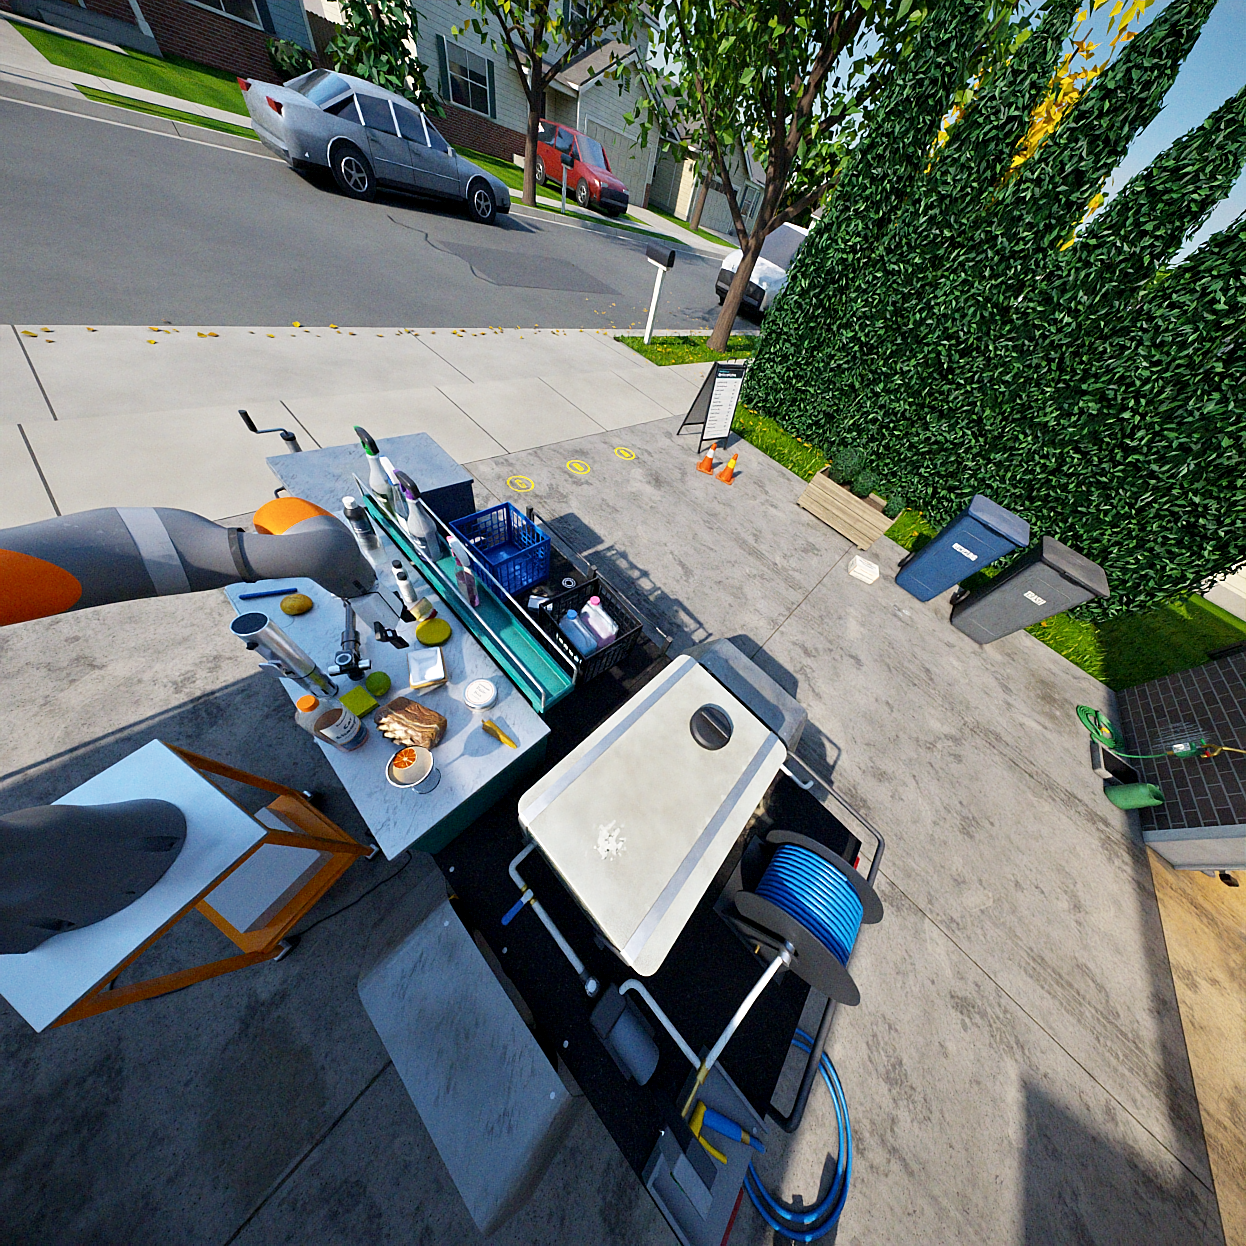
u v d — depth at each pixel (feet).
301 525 2.091
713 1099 3.168
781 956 3.242
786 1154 4.212
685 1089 3.126
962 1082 5.019
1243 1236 4.844
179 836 2.566
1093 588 9.068
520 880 3.550
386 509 3.815
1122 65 9.079
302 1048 3.767
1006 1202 4.451
